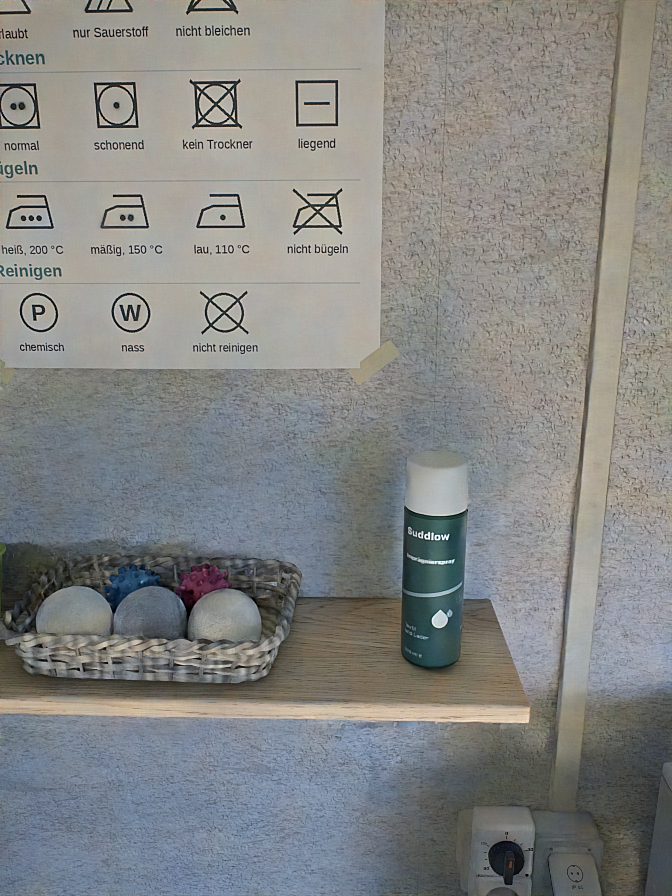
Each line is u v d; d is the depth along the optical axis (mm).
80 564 825
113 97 715
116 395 795
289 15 690
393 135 718
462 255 745
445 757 902
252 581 814
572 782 890
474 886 850
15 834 954
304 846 944
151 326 769
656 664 860
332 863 950
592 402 766
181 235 747
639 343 763
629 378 773
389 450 802
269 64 702
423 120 713
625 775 901
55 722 907
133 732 907
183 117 717
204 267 755
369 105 710
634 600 839
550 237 738
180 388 791
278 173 729
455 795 916
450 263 748
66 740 914
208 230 745
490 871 842
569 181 723
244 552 839
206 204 739
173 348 773
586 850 869
